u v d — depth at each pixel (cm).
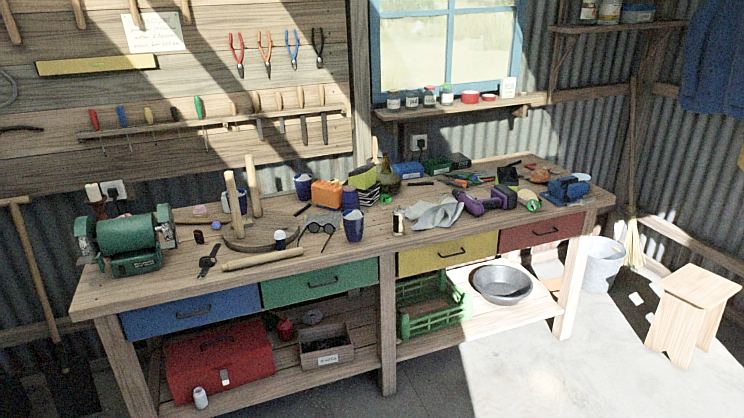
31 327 217.3
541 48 255.7
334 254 173.0
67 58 175.0
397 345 223.4
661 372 232.4
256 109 203.4
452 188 223.4
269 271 165.5
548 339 254.8
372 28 212.9
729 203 257.1
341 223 194.5
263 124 211.0
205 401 193.2
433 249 193.0
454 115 246.6
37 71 171.6
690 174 277.1
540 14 245.6
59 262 212.9
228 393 200.2
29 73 172.9
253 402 196.7
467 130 261.2
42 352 228.8
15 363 227.4
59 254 211.8
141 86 187.5
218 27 188.2
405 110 225.6
